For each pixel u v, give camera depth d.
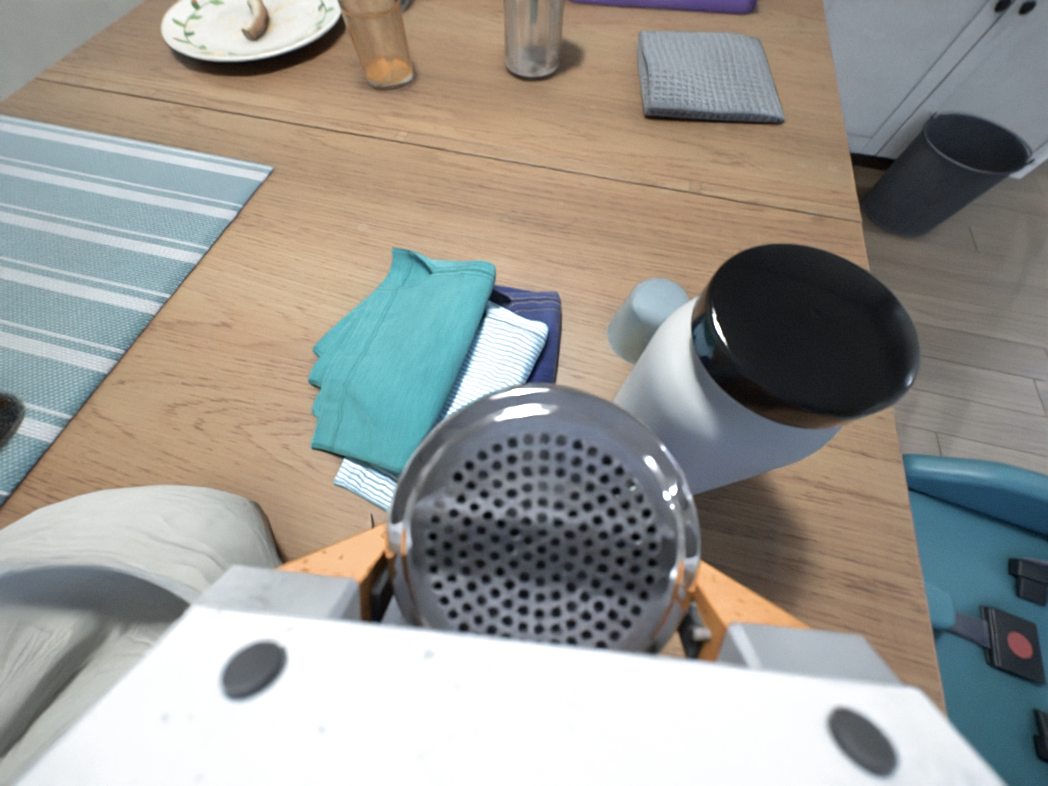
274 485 0.235
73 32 0.745
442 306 0.245
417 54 0.448
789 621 0.076
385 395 0.228
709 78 0.401
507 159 0.368
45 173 0.353
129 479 0.236
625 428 0.079
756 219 0.335
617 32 0.472
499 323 0.250
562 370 0.270
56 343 0.274
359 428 0.231
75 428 0.250
